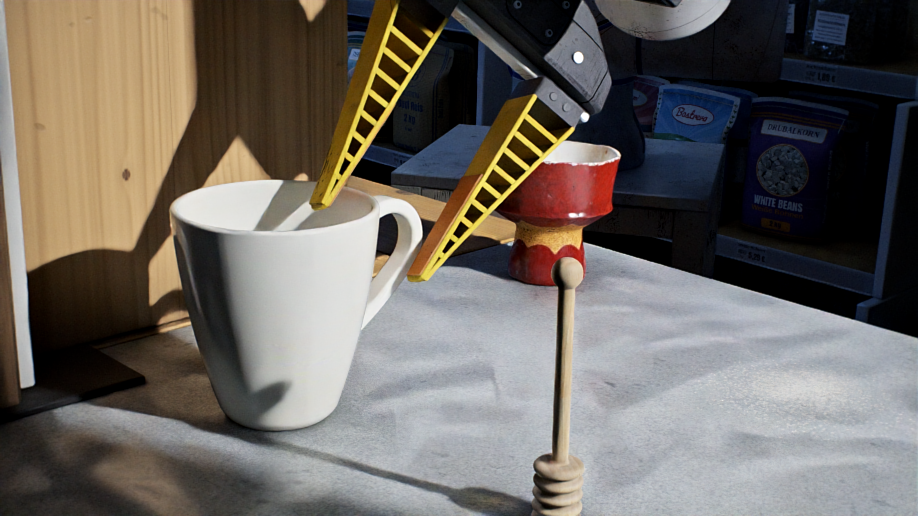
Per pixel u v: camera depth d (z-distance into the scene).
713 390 0.634
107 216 0.660
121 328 0.683
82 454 0.547
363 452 0.556
